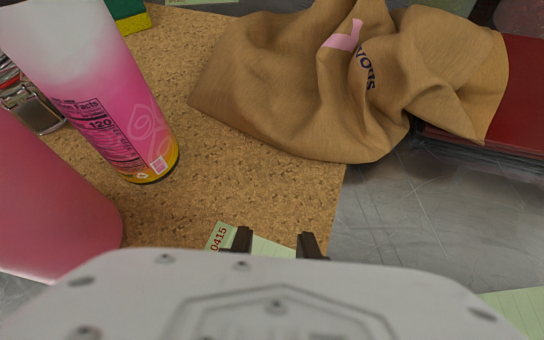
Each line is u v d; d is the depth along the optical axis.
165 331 0.054
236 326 0.057
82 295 0.065
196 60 0.346
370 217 0.266
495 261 0.246
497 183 0.274
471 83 0.259
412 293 0.077
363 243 0.257
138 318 0.058
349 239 0.259
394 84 0.250
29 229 0.173
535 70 0.297
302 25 0.311
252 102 0.278
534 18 0.314
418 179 0.279
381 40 0.248
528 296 0.233
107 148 0.229
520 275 0.241
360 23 0.273
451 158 0.286
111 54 0.181
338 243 0.258
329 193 0.273
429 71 0.230
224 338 0.053
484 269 0.244
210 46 0.354
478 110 0.276
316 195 0.273
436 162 0.285
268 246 0.254
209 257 0.088
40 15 0.143
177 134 0.305
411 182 0.278
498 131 0.270
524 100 0.283
